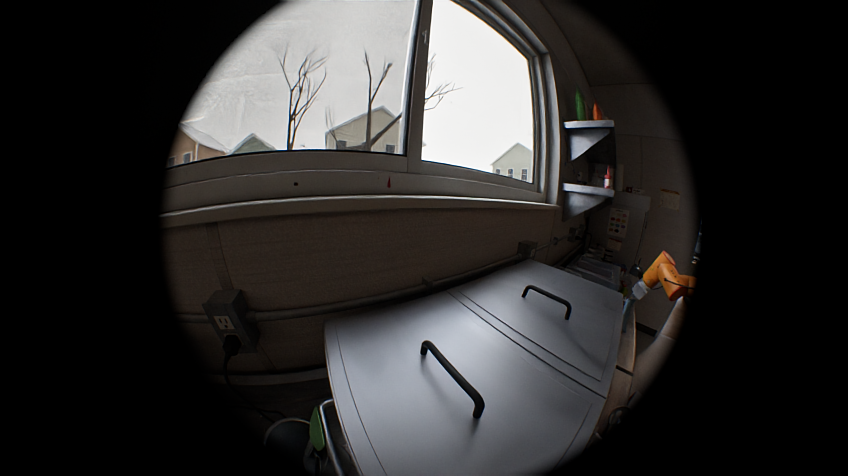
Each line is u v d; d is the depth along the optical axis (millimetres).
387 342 196
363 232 301
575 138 713
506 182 652
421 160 406
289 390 215
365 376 141
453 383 142
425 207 324
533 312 255
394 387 133
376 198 272
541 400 104
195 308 120
